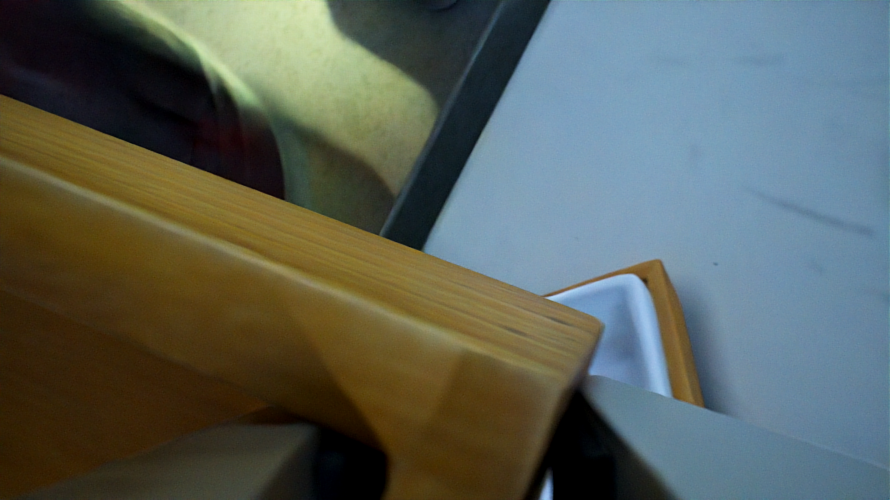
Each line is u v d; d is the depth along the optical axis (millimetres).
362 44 578
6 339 122
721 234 395
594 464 66
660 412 71
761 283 381
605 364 390
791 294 373
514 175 466
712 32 411
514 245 460
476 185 480
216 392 116
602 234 430
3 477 123
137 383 118
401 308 71
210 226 77
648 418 68
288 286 70
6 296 122
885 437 344
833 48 377
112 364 119
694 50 415
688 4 420
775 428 369
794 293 372
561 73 458
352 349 69
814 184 374
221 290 71
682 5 422
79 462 120
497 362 66
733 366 383
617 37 441
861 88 368
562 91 456
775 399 371
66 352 120
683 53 418
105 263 73
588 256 433
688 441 59
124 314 72
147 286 72
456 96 528
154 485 51
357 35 582
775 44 392
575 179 444
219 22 673
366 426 69
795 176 379
